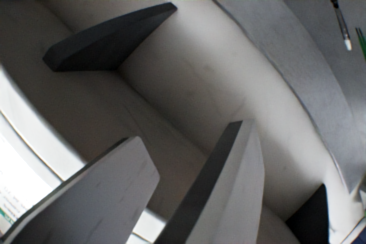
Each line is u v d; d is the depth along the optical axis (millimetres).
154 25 290
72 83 141
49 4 284
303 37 317
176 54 341
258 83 367
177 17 325
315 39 310
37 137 81
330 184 459
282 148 406
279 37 314
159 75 347
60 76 131
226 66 354
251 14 301
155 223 98
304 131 403
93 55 176
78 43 139
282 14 304
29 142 81
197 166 251
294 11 295
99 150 105
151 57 338
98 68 229
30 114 78
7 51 82
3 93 73
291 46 320
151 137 201
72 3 293
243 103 373
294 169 424
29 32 130
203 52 344
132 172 67
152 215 97
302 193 448
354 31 198
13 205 377
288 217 464
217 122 377
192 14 325
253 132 50
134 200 65
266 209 399
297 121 395
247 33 315
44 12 229
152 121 258
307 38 318
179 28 330
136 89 349
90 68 200
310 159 424
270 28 309
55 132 83
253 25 306
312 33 304
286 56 324
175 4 318
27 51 107
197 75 353
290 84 339
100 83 204
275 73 365
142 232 99
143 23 231
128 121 184
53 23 228
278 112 385
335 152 390
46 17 218
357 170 423
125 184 63
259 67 360
